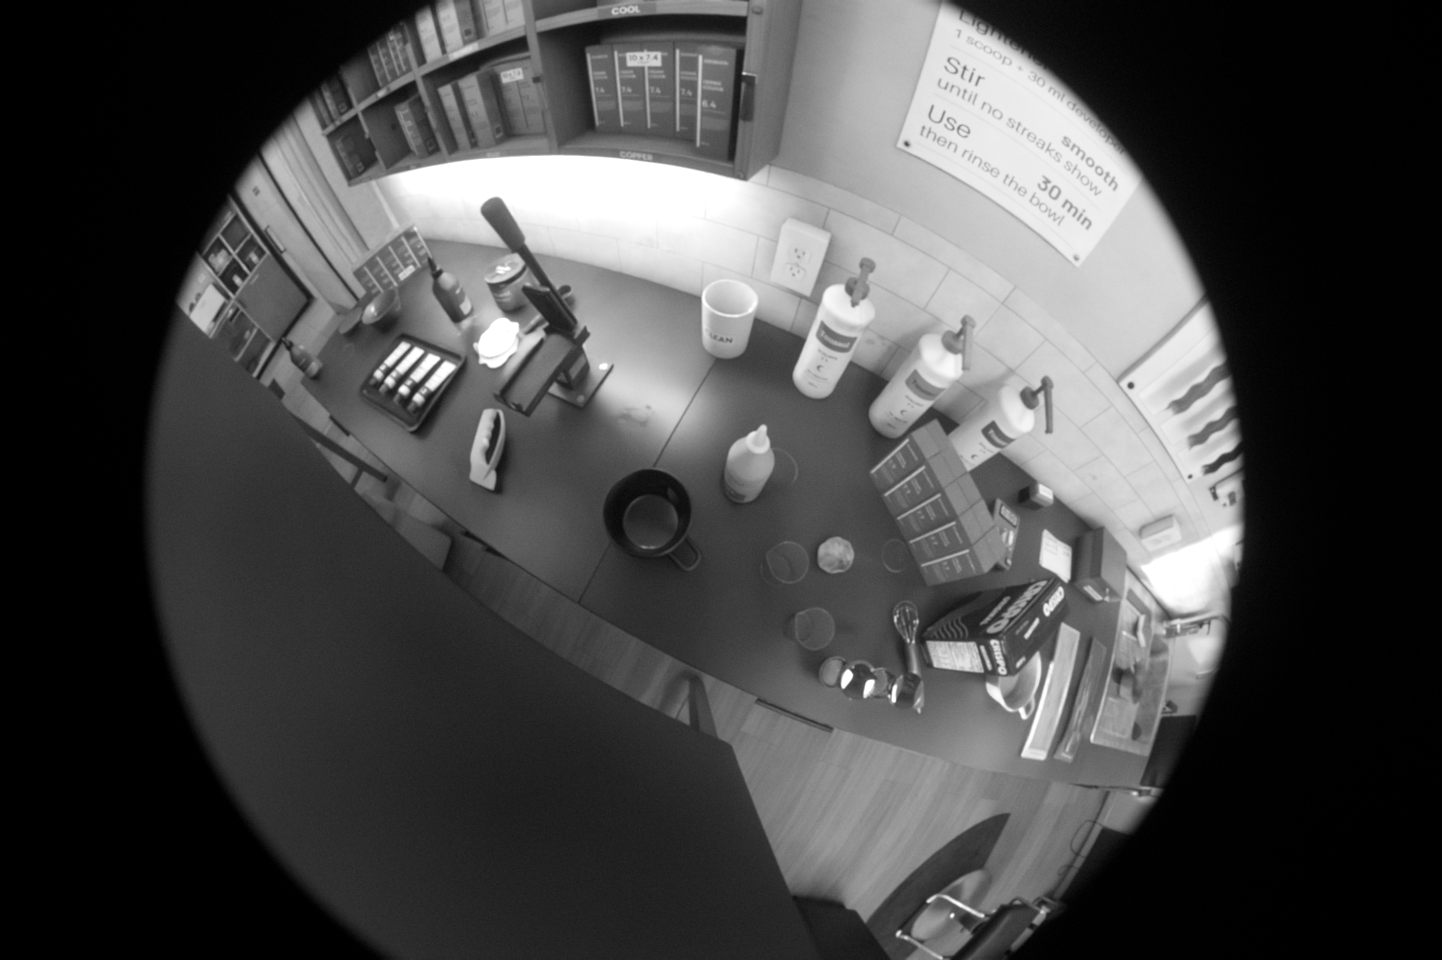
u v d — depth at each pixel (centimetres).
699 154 34.4
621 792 26.1
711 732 65.6
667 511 59.8
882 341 61.1
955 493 45.2
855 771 122.6
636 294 74.5
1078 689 47.8
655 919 11.6
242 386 46.3
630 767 32.1
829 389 64.2
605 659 137.5
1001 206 27.5
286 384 183.2
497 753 22.1
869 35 15.8
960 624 46.7
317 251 114.7
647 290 74.9
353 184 48.6
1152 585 51.4
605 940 8.8
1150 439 31.8
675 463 62.7
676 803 28.1
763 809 118.4
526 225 71.1
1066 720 46.0
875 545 58.9
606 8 14.8
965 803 111.7
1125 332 25.5
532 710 33.7
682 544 58.7
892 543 59.0
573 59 25.6
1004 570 56.1
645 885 14.6
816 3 13.8
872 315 47.2
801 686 52.2
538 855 13.5
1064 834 87.6
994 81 12.4
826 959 53.7
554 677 48.5
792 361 69.5
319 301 214.2
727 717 131.3
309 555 26.5
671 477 55.5
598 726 39.3
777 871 20.2
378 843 7.3
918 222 37.9
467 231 78.8
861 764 123.5
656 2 13.9
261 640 11.4
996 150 20.9
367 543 45.8
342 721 12.9
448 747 18.8
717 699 133.5
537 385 54.7
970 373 54.5
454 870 8.9
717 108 27.3
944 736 48.3
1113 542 48.8
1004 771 44.4
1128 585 54.5
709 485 61.6
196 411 17.3
